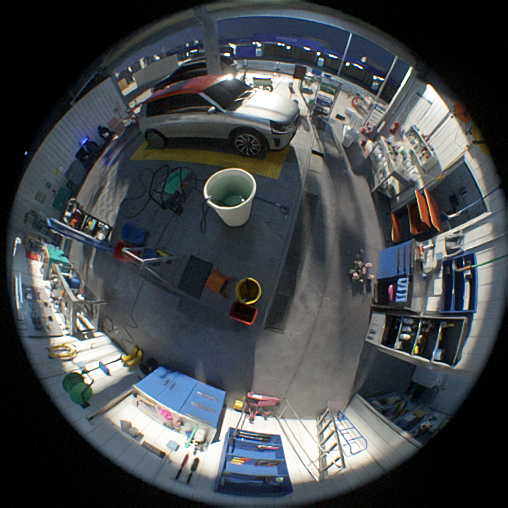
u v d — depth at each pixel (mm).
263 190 2404
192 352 1781
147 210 2318
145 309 1887
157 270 2048
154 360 1652
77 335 977
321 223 2296
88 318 1531
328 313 1971
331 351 1828
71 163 1927
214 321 1911
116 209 2295
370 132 3067
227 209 1560
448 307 690
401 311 1568
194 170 2515
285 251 2170
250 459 520
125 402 703
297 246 2213
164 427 695
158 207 2299
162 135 2248
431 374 955
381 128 2381
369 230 2312
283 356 1816
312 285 2064
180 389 1257
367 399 1428
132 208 2297
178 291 2015
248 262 2118
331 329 1913
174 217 2258
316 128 3002
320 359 1799
